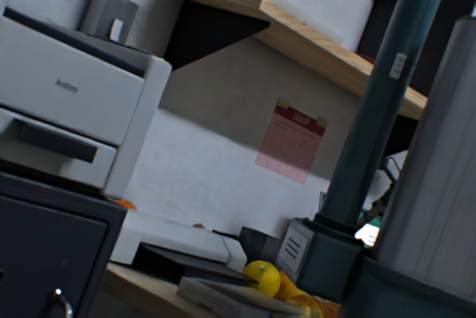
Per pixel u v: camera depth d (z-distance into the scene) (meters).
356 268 1.351
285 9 1.878
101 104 1.416
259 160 2.335
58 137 1.337
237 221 2.337
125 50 1.499
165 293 1.549
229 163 2.259
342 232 1.353
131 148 1.482
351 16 2.448
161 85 1.492
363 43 2.490
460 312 1.300
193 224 2.224
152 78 1.475
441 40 2.377
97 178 1.445
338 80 2.381
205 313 1.504
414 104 2.292
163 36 2.002
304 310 1.818
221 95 2.177
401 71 1.359
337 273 1.337
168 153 2.104
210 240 1.855
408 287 1.294
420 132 1.336
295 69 2.343
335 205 1.359
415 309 1.297
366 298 1.300
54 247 1.430
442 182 1.311
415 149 1.331
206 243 1.836
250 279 1.801
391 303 1.296
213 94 2.157
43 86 1.332
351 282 1.350
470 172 1.313
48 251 1.424
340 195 1.358
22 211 1.370
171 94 2.063
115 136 1.452
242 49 2.187
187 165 2.157
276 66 2.289
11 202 1.352
